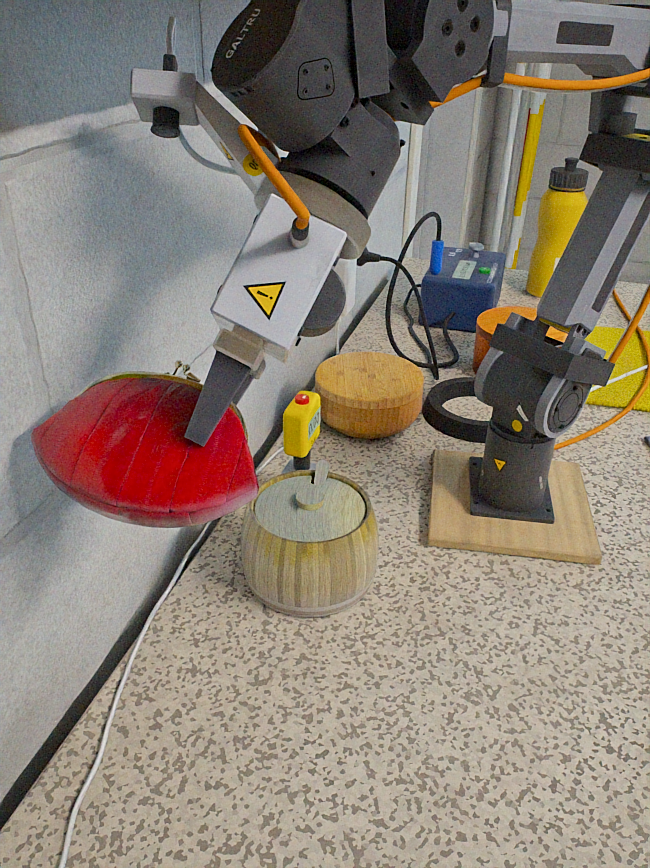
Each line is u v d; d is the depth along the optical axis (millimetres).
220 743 511
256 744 511
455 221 2406
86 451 412
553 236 1196
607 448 847
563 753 509
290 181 403
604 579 659
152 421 419
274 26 361
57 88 429
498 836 458
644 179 612
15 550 466
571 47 483
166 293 597
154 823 462
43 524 490
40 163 426
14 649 483
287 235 400
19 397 444
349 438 857
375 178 418
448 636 598
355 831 460
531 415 650
